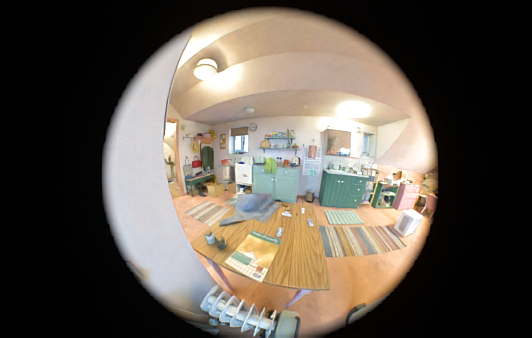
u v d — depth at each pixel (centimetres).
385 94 63.2
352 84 79.4
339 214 175.6
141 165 13.7
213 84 117.4
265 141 243.8
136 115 9.4
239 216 59.6
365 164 187.3
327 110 165.7
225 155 307.5
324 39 39.8
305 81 100.3
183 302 13.9
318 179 244.0
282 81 107.7
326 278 22.6
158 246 15.9
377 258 61.9
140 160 13.3
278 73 98.0
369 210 172.6
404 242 57.3
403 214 81.9
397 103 59.9
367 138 201.5
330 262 81.1
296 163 228.8
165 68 10.4
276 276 26.0
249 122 261.4
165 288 11.1
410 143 90.0
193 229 121.8
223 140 296.8
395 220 111.9
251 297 49.8
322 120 208.8
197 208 179.8
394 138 111.4
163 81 12.3
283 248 39.3
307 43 51.2
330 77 84.2
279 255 35.5
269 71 97.1
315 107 163.7
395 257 47.5
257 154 276.0
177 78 80.4
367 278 45.4
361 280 46.7
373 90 70.0
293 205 79.7
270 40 52.7
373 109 103.3
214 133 295.5
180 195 224.5
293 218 62.5
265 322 13.9
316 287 20.1
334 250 96.4
